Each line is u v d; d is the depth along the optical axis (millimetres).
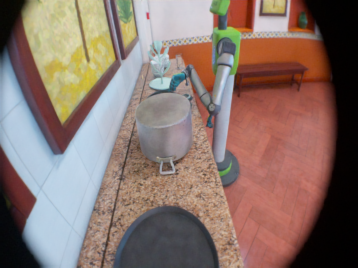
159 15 2670
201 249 498
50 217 418
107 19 931
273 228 1268
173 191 685
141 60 2161
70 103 545
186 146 792
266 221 1328
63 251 444
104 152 837
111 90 1003
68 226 492
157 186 714
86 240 559
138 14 1939
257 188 1594
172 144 736
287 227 1240
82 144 637
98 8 813
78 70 607
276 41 2832
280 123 2310
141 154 880
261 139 2120
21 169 341
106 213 640
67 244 470
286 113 2475
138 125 758
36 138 403
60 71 496
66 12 529
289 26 2652
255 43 2873
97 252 525
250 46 2906
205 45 2920
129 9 1548
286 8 2480
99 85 754
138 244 534
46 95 408
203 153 829
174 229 561
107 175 796
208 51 2975
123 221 608
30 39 365
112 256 512
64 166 513
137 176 770
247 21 2821
